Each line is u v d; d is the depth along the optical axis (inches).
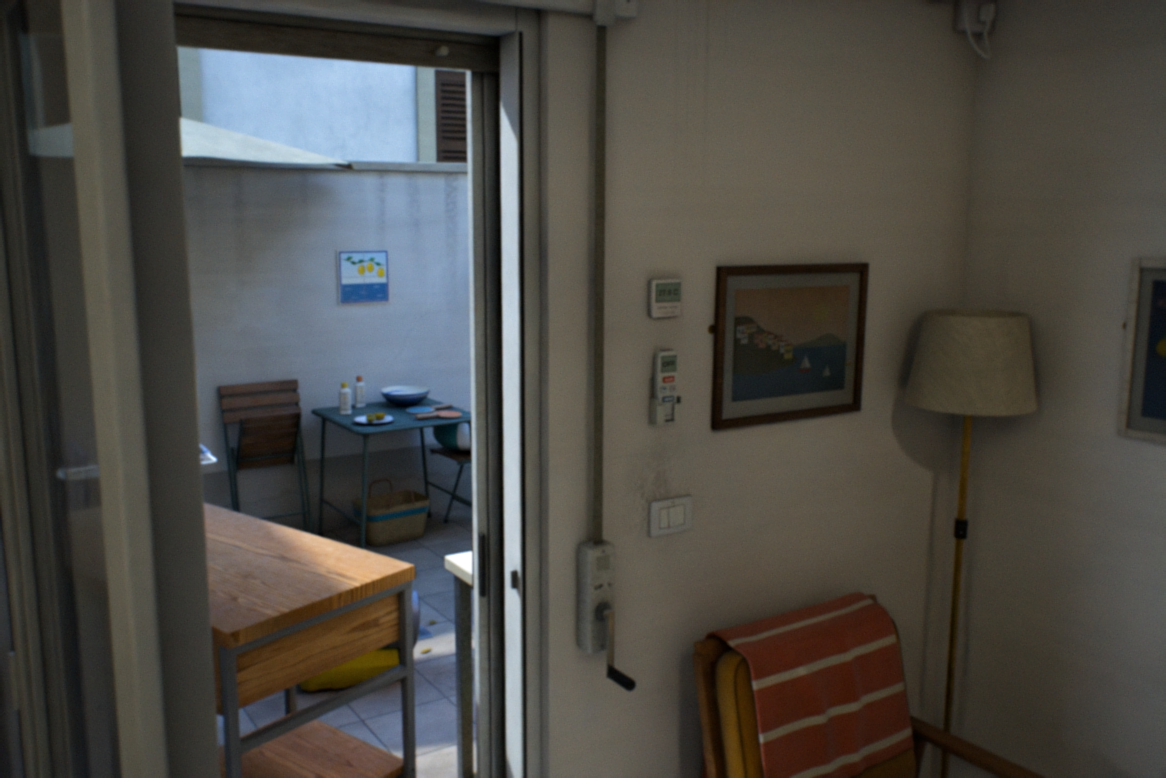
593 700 88.75
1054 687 102.12
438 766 134.80
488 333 85.20
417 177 231.91
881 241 99.47
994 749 108.67
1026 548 103.29
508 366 82.81
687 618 93.18
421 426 208.78
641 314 85.49
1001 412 94.13
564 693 86.97
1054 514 100.39
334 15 71.06
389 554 216.51
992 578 106.93
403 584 95.57
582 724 88.49
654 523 89.07
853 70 94.22
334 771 98.45
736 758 88.24
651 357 86.70
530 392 82.23
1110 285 93.70
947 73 100.94
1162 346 90.02
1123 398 92.92
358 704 151.45
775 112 90.02
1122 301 92.91
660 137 83.91
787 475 97.31
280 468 224.85
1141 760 95.38
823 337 96.77
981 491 107.07
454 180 236.81
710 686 90.08
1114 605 96.14
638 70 81.84
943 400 95.61
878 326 101.00
